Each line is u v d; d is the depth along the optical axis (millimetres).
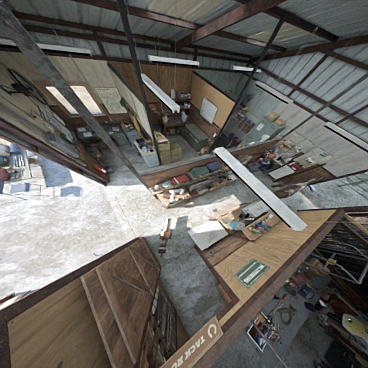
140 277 1627
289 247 1370
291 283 2130
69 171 3378
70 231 2658
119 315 974
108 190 3309
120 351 828
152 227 3030
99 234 2733
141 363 1007
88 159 2961
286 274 1076
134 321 1088
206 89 3249
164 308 1897
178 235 3050
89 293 893
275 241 1612
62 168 3385
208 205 3669
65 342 725
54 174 3252
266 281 1058
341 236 1887
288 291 2018
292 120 3574
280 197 3475
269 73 3425
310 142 3495
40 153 1687
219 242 2469
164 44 2585
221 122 3448
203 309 2409
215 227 2545
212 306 2460
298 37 2364
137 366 891
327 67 2626
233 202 3905
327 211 1785
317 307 2179
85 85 2630
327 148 3278
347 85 2532
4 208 2644
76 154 2259
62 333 737
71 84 2524
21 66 2067
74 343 759
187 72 3260
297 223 813
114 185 3419
